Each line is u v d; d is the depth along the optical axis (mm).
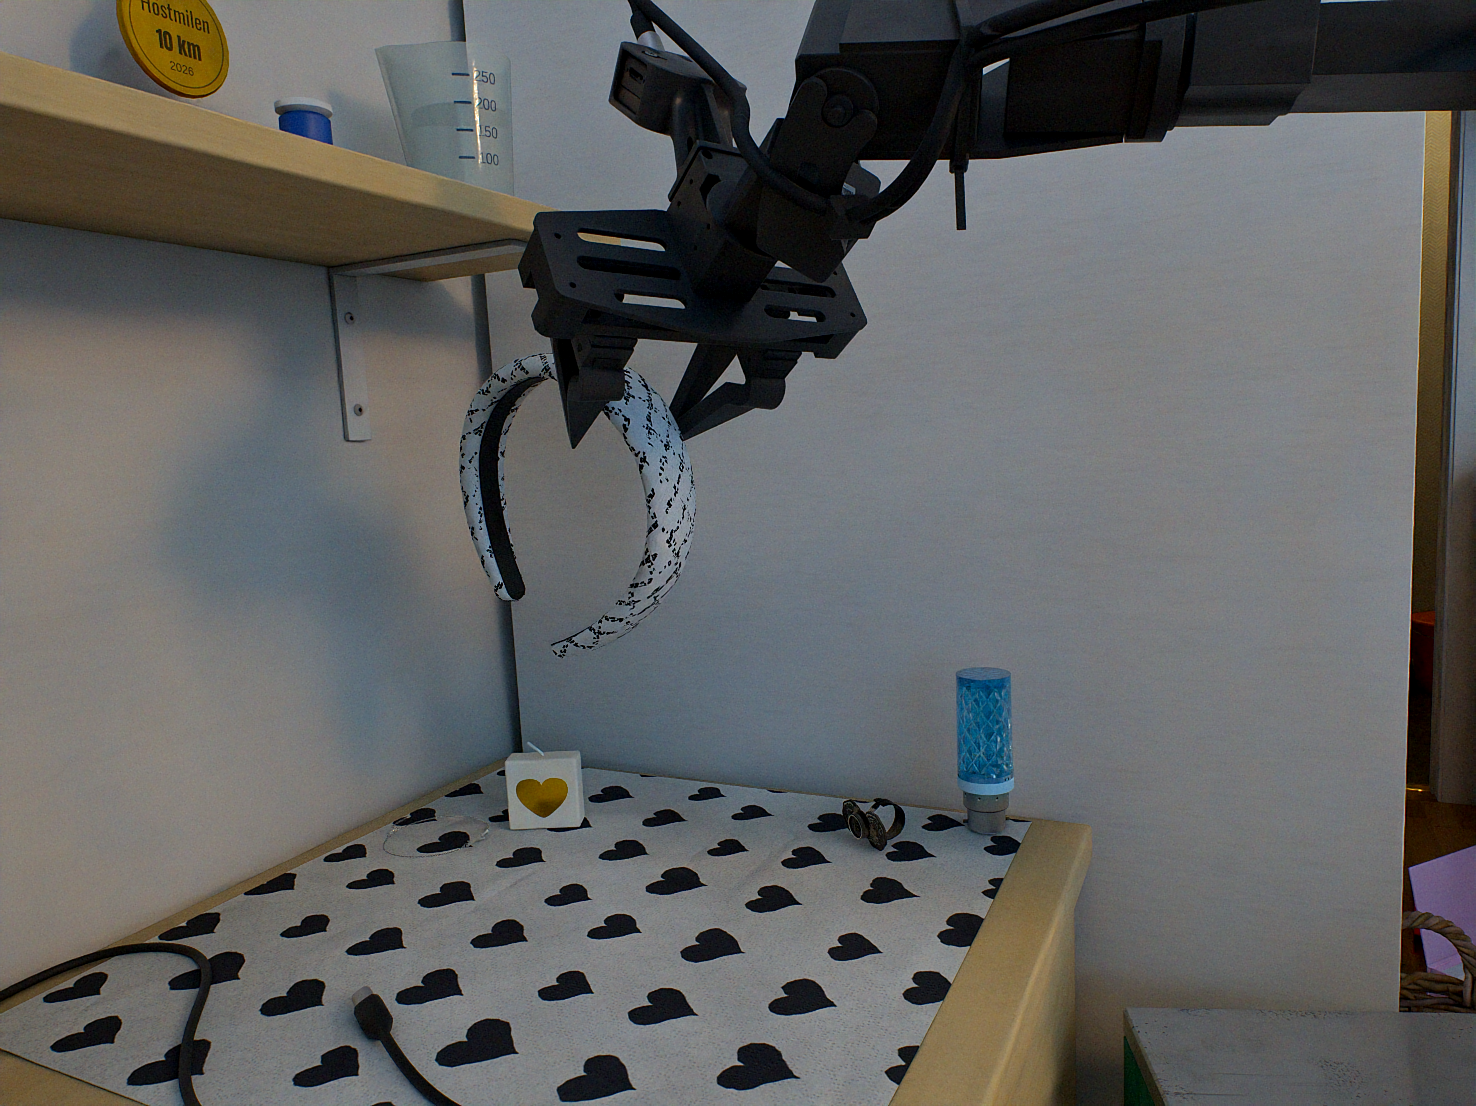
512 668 844
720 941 495
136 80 555
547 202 749
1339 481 554
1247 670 587
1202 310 572
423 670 753
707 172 404
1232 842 602
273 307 634
